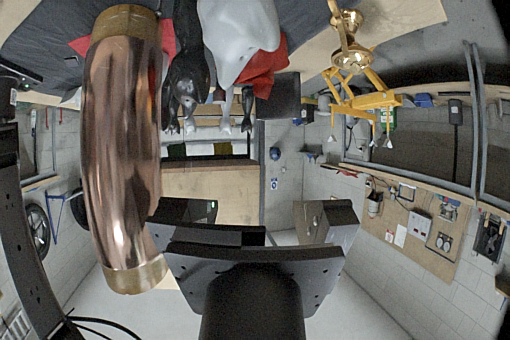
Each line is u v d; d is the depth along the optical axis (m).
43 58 0.085
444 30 0.279
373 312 1.445
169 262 0.082
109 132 0.121
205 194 1.442
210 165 1.493
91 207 0.123
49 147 1.148
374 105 0.795
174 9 0.102
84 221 1.778
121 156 0.132
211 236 0.087
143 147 0.152
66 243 1.419
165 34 0.187
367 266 1.867
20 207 0.066
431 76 0.794
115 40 0.108
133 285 0.147
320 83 2.047
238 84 0.447
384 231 1.613
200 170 1.406
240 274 0.077
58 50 0.100
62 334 0.071
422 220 1.008
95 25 0.102
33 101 0.153
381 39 0.150
